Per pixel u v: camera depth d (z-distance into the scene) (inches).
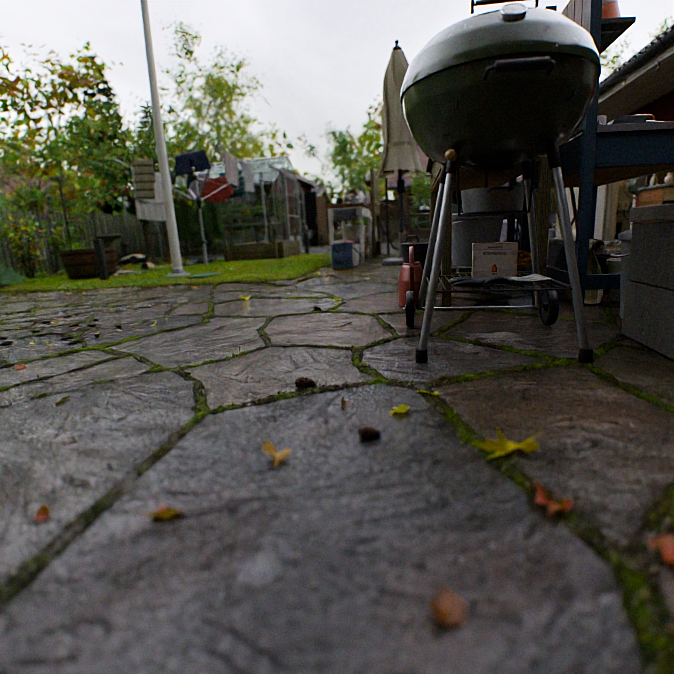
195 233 367.43
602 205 325.25
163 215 265.95
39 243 268.98
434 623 15.61
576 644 14.24
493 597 16.56
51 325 86.10
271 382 43.90
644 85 223.48
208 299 110.84
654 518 20.01
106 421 36.03
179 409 38.00
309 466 27.36
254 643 15.18
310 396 39.35
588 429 29.91
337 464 27.41
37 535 21.59
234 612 16.59
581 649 14.03
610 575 17.07
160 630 15.83
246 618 16.28
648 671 12.92
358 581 17.87
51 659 14.58
